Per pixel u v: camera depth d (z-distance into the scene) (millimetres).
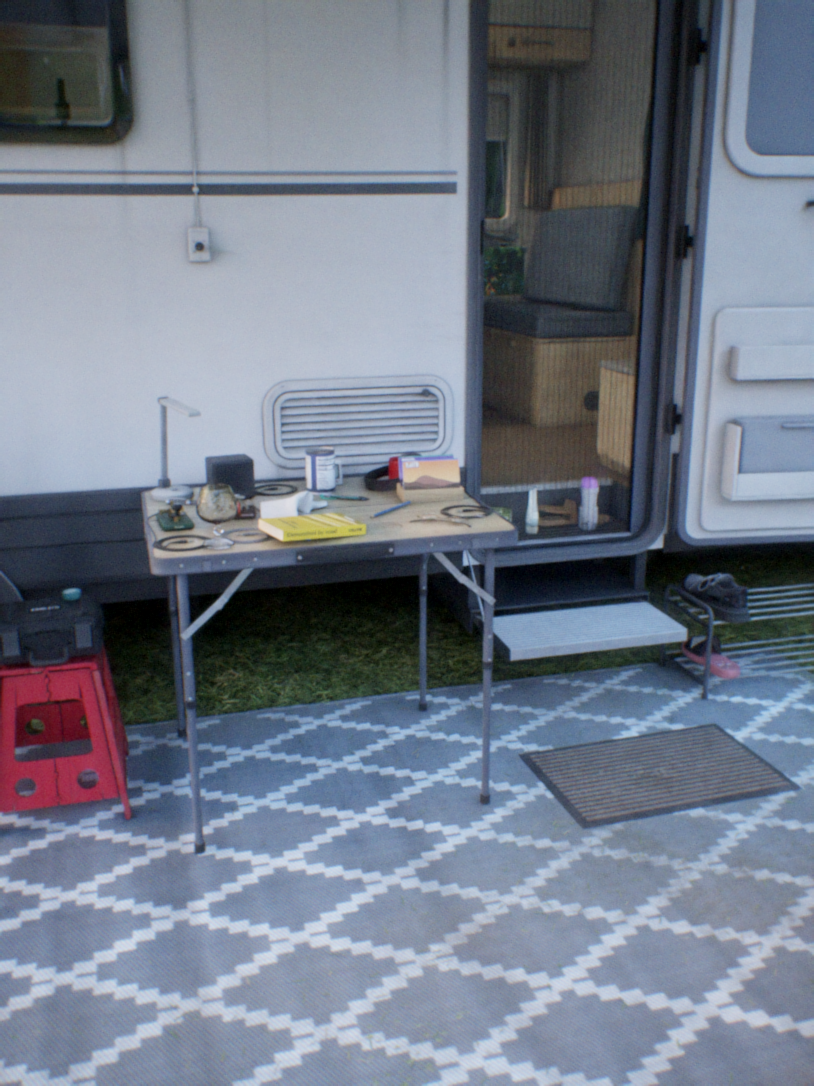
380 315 2780
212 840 2371
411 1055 1749
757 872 2245
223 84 2529
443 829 2412
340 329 2761
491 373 4858
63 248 2530
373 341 2793
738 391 2988
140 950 2008
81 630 2349
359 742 2827
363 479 2799
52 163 2475
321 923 2085
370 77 2615
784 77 2809
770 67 2797
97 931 2062
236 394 2733
